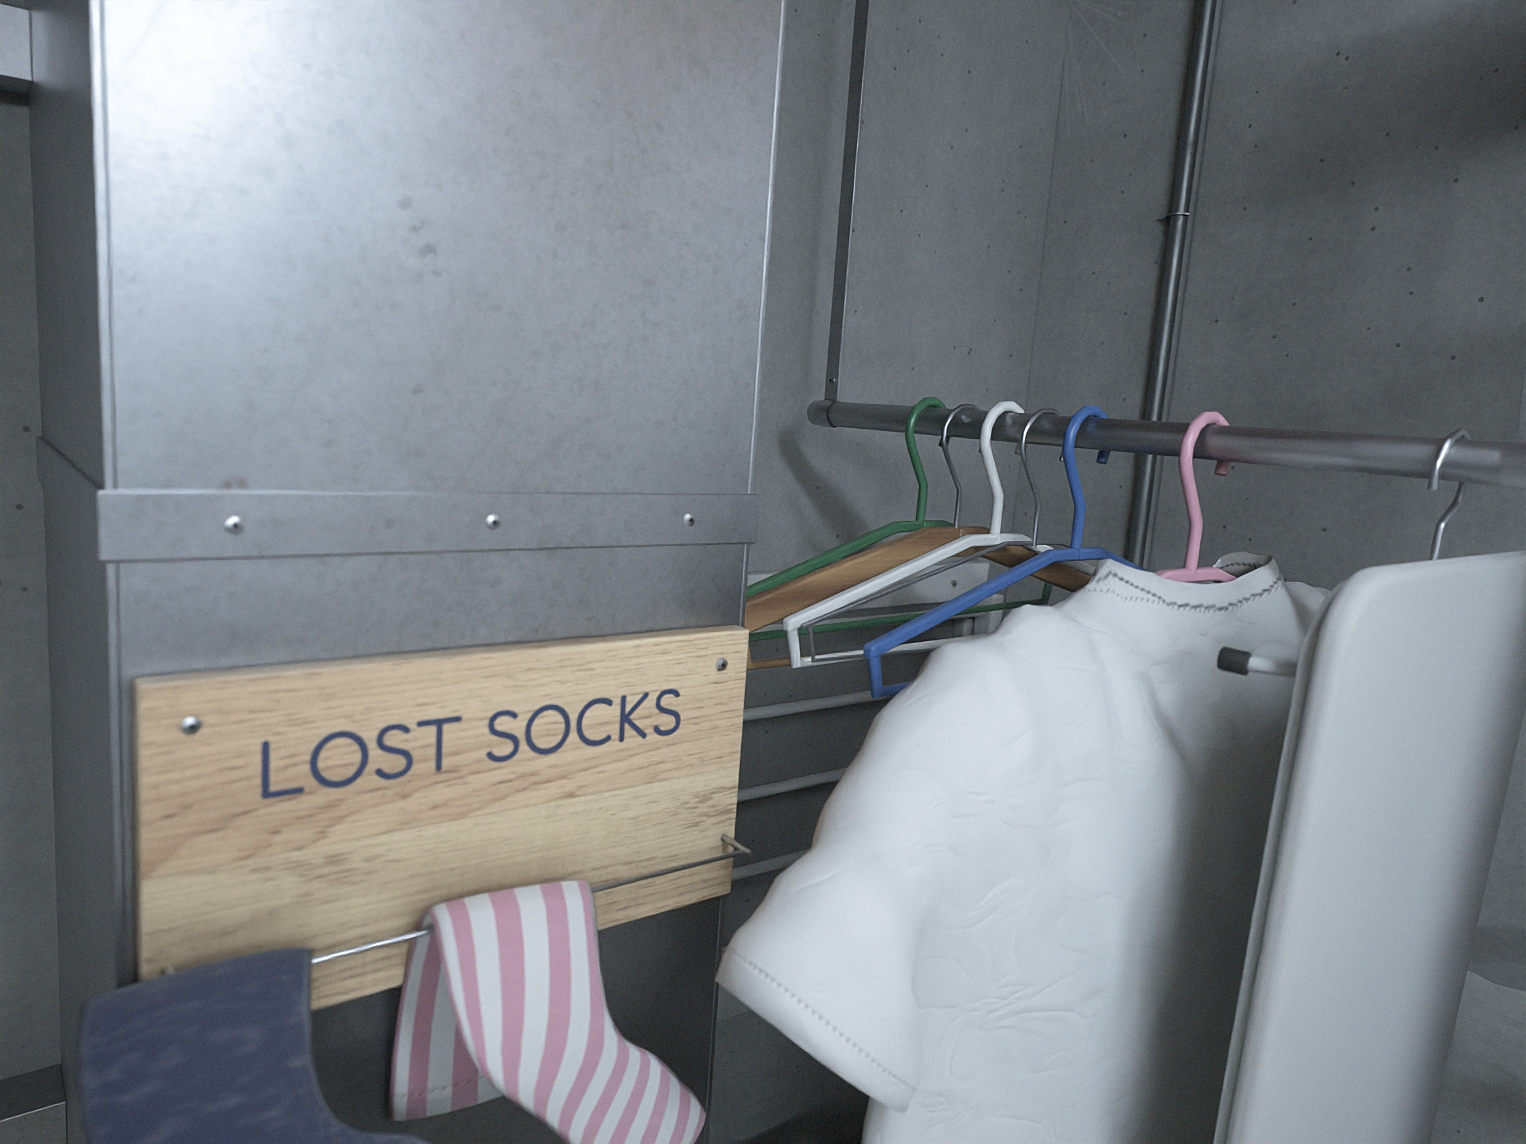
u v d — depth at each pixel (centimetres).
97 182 41.8
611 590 59.1
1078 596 63.0
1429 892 62.2
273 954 46.8
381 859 51.8
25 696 71.6
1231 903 69.3
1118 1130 67.2
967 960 55.4
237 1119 43.5
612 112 54.5
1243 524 108.5
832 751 119.0
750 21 58.5
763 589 77.2
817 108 103.2
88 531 46.2
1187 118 109.8
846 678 118.5
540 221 53.1
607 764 58.9
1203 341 111.2
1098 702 58.5
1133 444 71.1
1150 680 62.4
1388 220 96.8
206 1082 43.1
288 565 48.5
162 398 44.4
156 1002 43.3
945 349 119.4
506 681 54.3
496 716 54.2
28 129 66.8
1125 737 60.1
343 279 47.9
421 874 53.2
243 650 47.9
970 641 58.2
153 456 44.5
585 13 52.7
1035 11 119.2
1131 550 116.8
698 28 56.7
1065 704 57.8
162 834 45.6
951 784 53.1
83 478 47.3
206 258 44.5
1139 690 60.9
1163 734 62.3
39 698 72.1
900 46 108.2
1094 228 121.1
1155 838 62.4
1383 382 97.6
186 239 43.9
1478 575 57.1
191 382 44.9
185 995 43.9
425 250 49.9
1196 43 108.8
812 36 101.5
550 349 54.5
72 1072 67.9
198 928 47.2
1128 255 117.8
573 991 53.1
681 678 61.0
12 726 71.5
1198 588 66.3
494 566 54.6
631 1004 64.8
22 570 70.3
